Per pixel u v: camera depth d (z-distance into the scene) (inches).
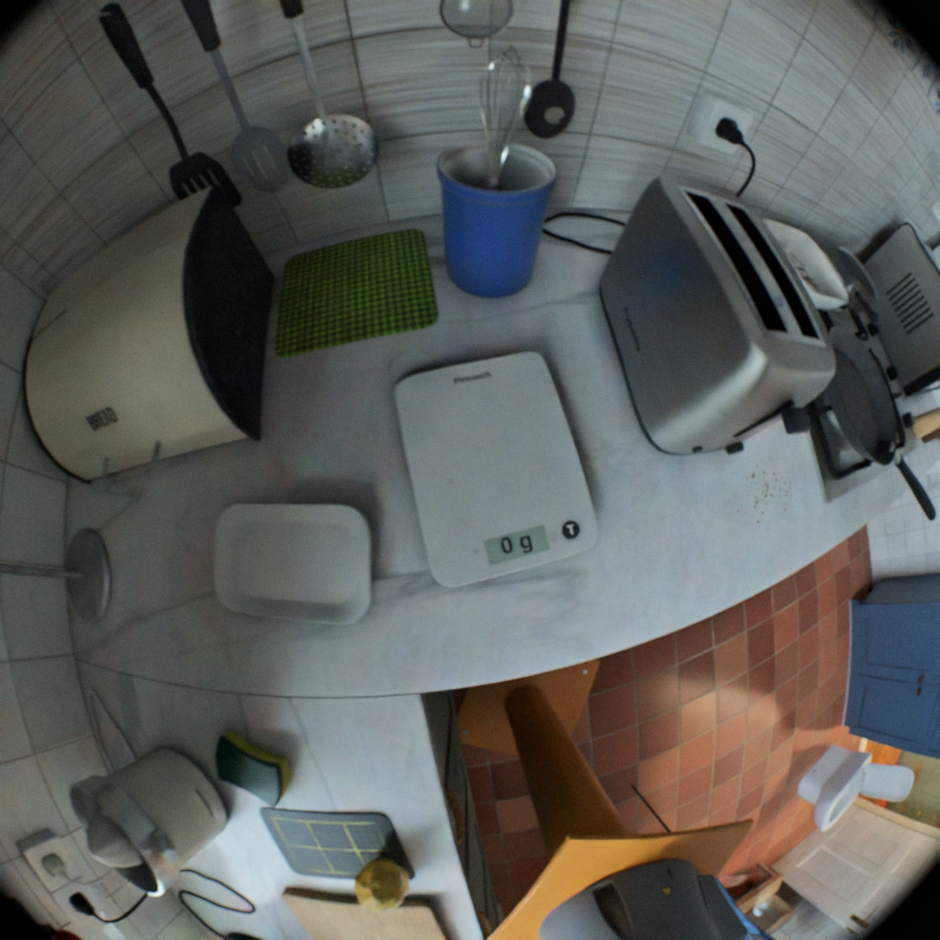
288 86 8.65
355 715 11.90
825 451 13.47
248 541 13.50
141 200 10.73
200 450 14.86
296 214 16.13
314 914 7.46
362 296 16.65
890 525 37.93
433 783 11.04
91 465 12.96
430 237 17.73
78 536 13.26
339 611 12.69
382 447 14.67
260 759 10.49
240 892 7.89
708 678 41.62
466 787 31.75
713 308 8.41
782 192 14.00
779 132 9.30
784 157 10.99
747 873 24.20
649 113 11.22
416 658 12.54
